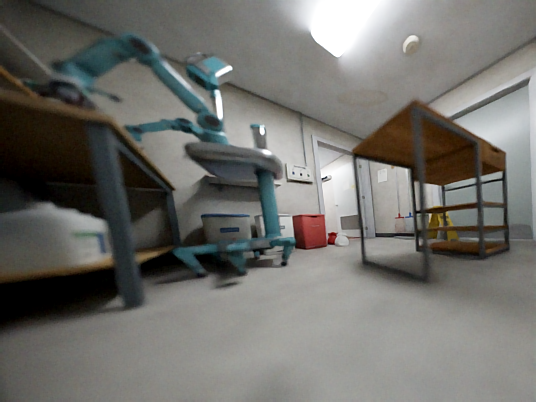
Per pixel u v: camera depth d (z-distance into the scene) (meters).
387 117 2.420
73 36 1.154
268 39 1.345
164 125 1.072
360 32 1.331
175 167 1.465
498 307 0.461
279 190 2.042
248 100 1.841
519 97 1.613
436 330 0.379
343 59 1.540
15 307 0.652
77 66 0.609
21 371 0.325
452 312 0.449
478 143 0.945
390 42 1.417
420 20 1.273
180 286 0.803
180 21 1.201
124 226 0.576
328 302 0.548
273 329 0.417
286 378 0.278
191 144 0.852
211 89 1.049
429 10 1.216
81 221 0.597
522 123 1.619
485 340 0.340
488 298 0.516
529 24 1.340
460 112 1.929
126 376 0.300
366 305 0.514
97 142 0.543
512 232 1.767
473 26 1.332
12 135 0.589
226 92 1.713
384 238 2.762
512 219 1.756
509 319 0.405
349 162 3.487
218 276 0.947
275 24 1.249
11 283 0.866
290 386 0.264
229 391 0.261
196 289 0.747
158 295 0.698
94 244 0.632
